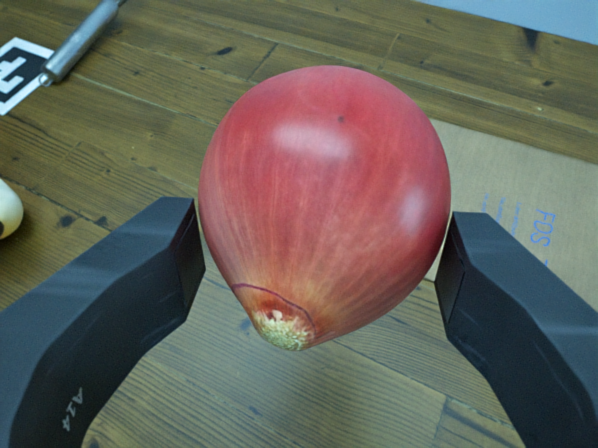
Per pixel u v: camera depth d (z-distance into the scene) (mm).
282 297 90
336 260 89
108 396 91
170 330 105
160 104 397
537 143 349
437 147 103
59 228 328
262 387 257
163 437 245
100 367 86
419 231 95
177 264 100
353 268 90
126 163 360
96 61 439
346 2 473
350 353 266
